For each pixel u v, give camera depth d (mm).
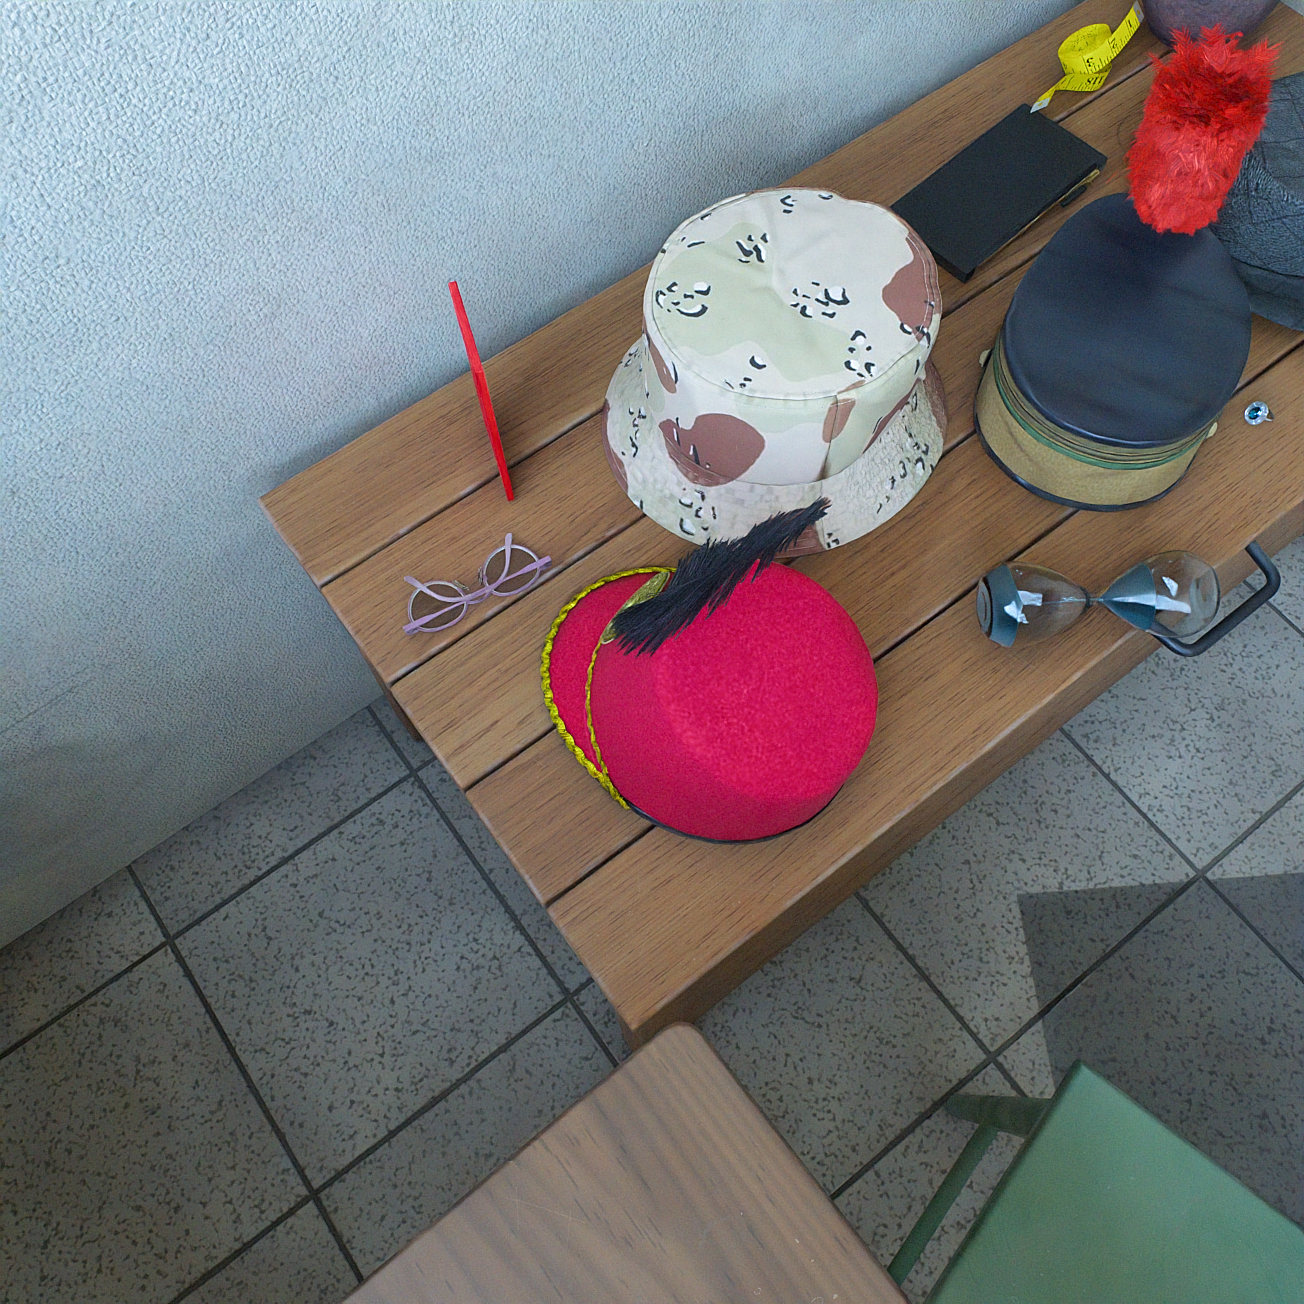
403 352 1002
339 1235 1164
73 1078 1229
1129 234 912
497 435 884
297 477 976
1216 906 1278
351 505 963
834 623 784
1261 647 1405
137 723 1147
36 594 941
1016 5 1190
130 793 1226
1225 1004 1235
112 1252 1160
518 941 1279
